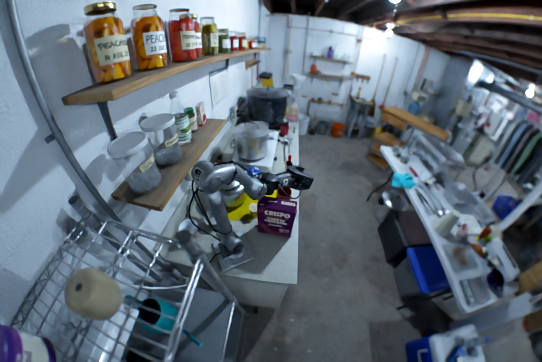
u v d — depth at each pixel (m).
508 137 1.302
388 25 1.995
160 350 0.373
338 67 3.123
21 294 0.117
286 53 3.067
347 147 3.300
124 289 0.424
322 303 1.239
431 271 1.062
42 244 0.192
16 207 0.146
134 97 0.459
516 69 1.262
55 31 0.168
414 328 0.982
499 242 0.751
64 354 0.090
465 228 0.904
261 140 1.075
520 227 1.656
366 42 2.748
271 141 1.373
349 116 3.618
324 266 1.513
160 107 0.601
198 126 0.764
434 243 0.926
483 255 0.753
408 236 1.379
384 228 1.700
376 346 0.923
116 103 0.393
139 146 0.361
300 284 1.373
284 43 2.951
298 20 2.665
